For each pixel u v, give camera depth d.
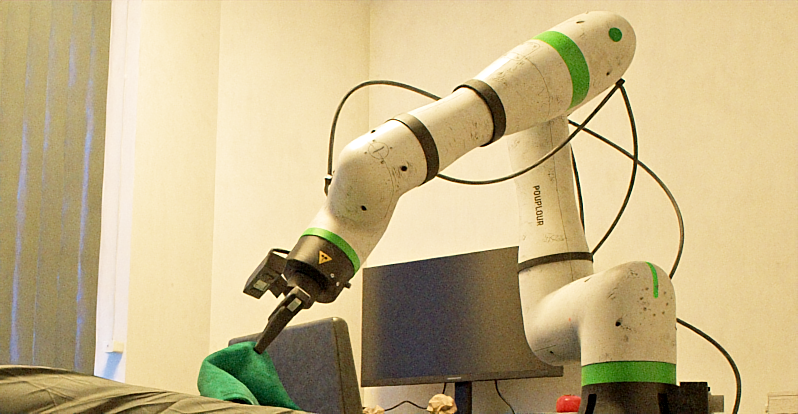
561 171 1.637
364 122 3.140
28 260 2.512
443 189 2.960
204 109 2.954
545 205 1.636
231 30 3.030
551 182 1.635
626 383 1.416
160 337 2.779
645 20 2.590
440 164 1.422
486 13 2.911
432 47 3.026
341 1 3.117
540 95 1.433
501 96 1.425
